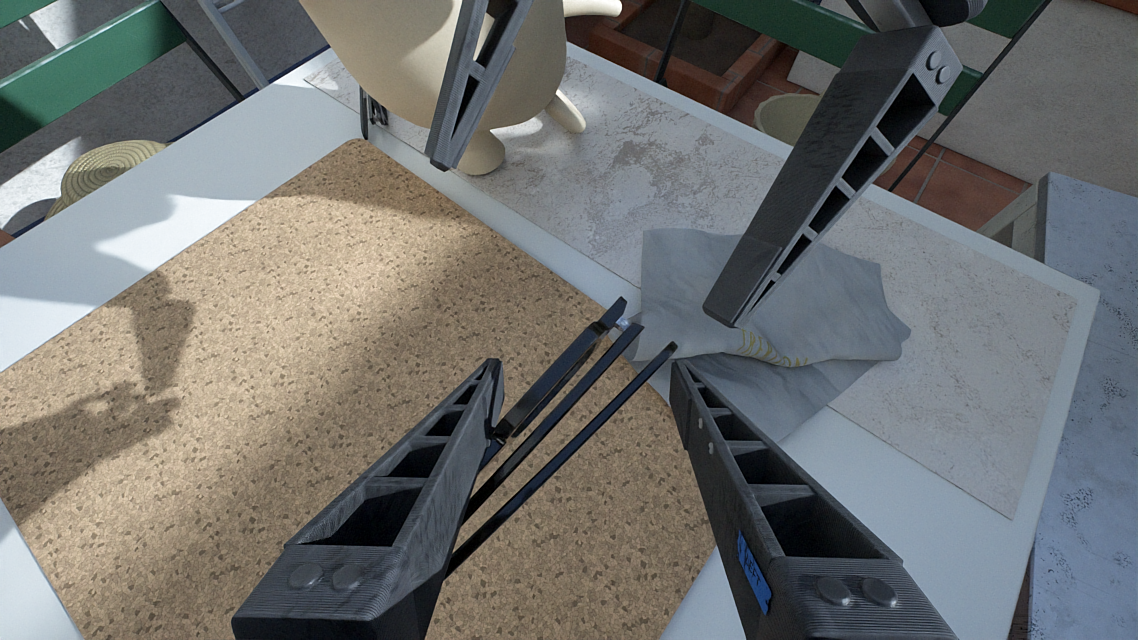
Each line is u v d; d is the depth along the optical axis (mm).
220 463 328
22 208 868
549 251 419
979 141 1421
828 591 65
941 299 394
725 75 1490
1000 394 354
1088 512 373
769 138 487
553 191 450
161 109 955
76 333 375
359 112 502
